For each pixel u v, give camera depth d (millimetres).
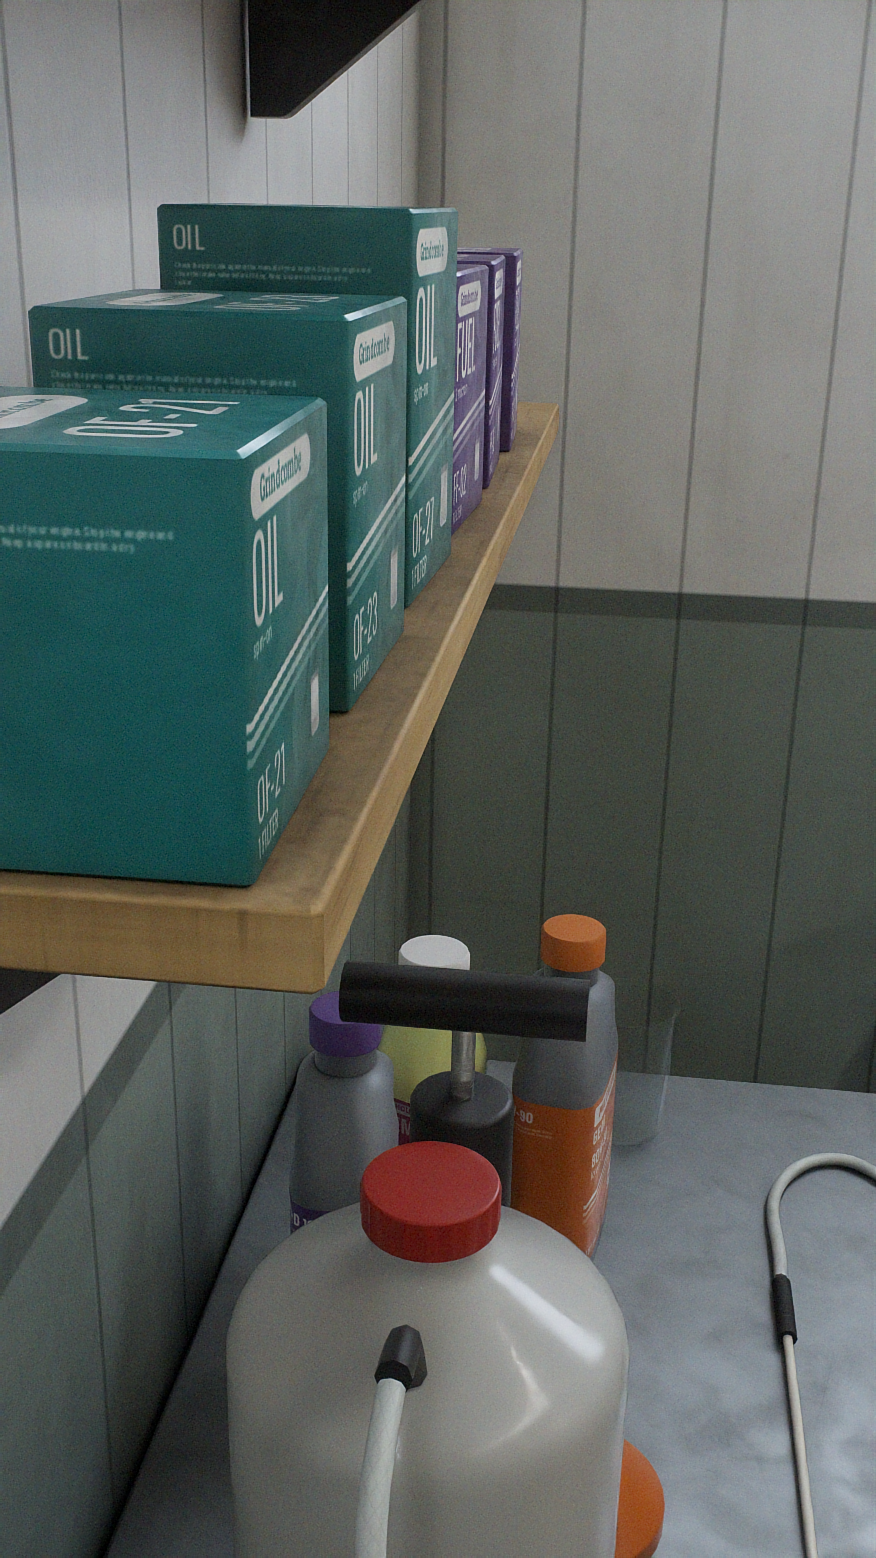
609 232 1542
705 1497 818
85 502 284
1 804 308
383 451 433
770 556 1635
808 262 1527
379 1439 443
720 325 1559
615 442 1615
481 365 665
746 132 1493
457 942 953
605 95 1499
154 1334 866
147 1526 794
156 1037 832
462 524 653
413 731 415
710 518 1630
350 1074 835
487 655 1717
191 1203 927
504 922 1831
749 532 1629
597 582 1670
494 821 1787
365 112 1251
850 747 1697
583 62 1491
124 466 280
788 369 1566
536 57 1495
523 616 1695
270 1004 1111
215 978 309
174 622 290
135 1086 800
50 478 283
